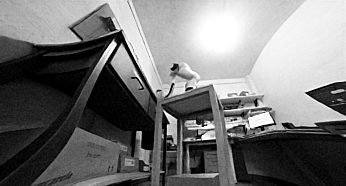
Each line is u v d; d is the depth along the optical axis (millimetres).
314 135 1192
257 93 2736
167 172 1824
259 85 2645
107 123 1064
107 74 471
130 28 1629
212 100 713
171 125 2913
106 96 628
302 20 1755
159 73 3291
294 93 1791
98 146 440
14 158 218
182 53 2682
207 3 1674
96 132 890
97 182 332
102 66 405
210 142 1890
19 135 337
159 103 957
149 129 1125
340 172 1631
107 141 504
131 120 936
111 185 961
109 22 1026
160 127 860
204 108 1067
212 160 1760
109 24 1031
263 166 1993
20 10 583
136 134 1681
